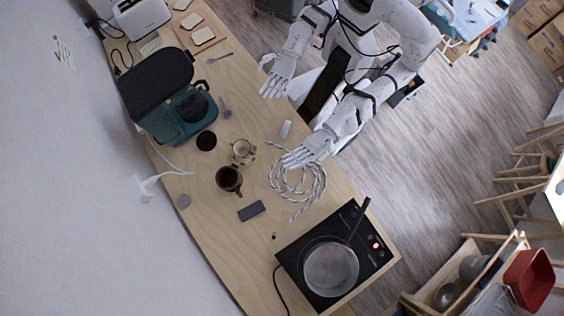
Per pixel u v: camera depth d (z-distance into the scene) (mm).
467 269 1291
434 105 1836
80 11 985
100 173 552
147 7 934
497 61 1972
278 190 875
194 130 910
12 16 391
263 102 975
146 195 671
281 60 797
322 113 1317
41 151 363
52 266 261
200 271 766
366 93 751
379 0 565
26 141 330
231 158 906
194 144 938
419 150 1746
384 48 1965
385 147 1754
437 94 1861
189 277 668
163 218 772
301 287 760
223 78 1004
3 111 292
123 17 897
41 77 455
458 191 1665
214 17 1091
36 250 248
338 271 766
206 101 933
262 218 872
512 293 819
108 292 341
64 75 583
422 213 1635
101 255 386
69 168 433
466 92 1871
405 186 1684
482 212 1618
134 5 901
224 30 1068
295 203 884
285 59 795
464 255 1418
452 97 1856
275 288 813
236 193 822
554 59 1851
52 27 607
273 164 907
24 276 206
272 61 1929
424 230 1605
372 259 777
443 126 1792
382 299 1498
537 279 892
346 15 730
